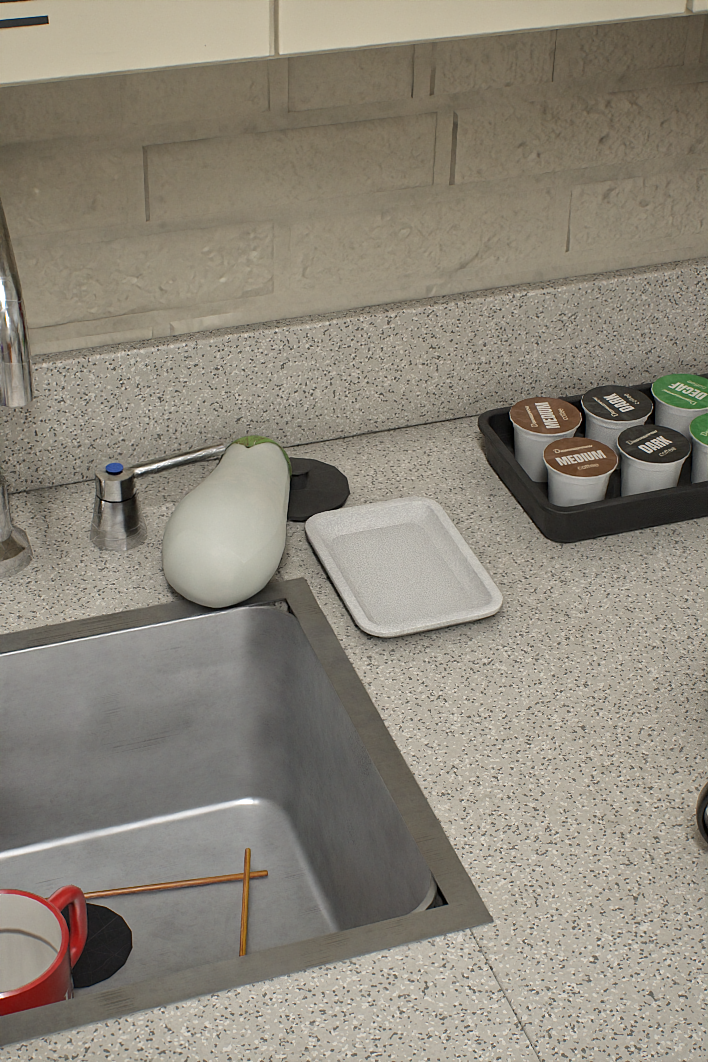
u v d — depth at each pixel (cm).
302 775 119.1
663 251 136.9
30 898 104.4
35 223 118.1
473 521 125.1
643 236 135.1
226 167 120.4
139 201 120.1
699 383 131.6
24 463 125.5
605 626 115.7
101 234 120.6
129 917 116.0
